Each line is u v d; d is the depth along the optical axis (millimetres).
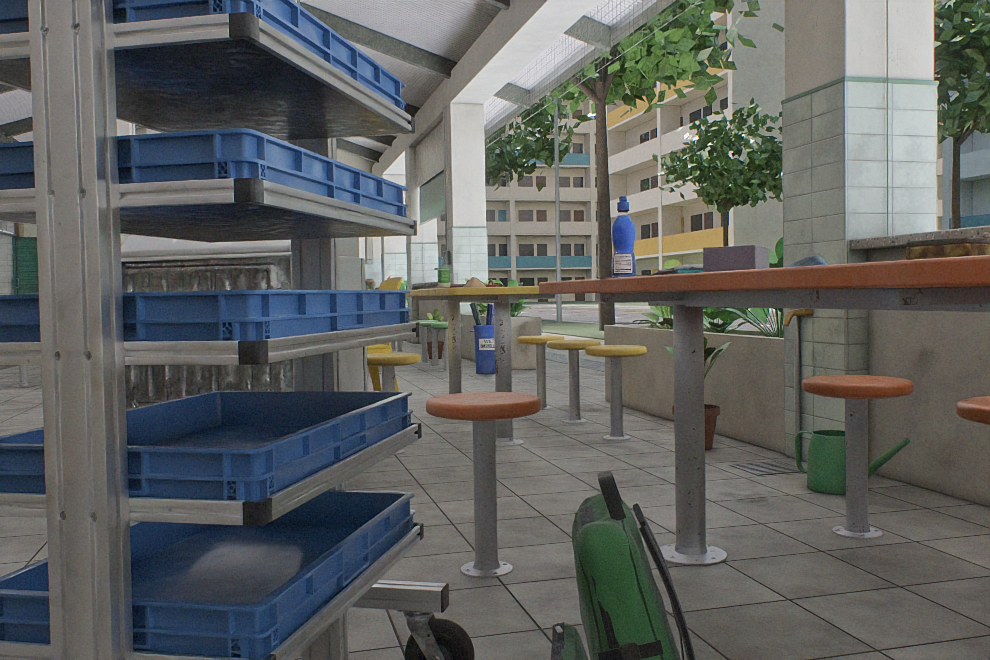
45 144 993
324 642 1657
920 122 3397
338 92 1257
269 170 1065
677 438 2348
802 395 3619
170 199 1006
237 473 1022
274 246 3093
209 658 1017
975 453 2871
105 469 991
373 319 1414
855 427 2528
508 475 3456
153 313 1039
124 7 1022
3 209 1055
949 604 1973
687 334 2317
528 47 7932
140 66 1098
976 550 2371
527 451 3974
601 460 3729
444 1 8463
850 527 2546
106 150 1003
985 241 1209
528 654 1739
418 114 12182
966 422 2904
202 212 1098
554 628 1435
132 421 1403
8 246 15832
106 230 997
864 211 3344
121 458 1018
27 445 1071
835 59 3370
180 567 1384
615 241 2443
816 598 2024
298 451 1136
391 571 2279
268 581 1306
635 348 4169
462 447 4111
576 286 2249
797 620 1892
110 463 999
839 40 3345
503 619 1928
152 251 3233
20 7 1063
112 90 1010
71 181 988
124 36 1020
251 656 1027
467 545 2502
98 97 986
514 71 8776
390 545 1483
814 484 3083
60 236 993
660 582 2154
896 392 2410
